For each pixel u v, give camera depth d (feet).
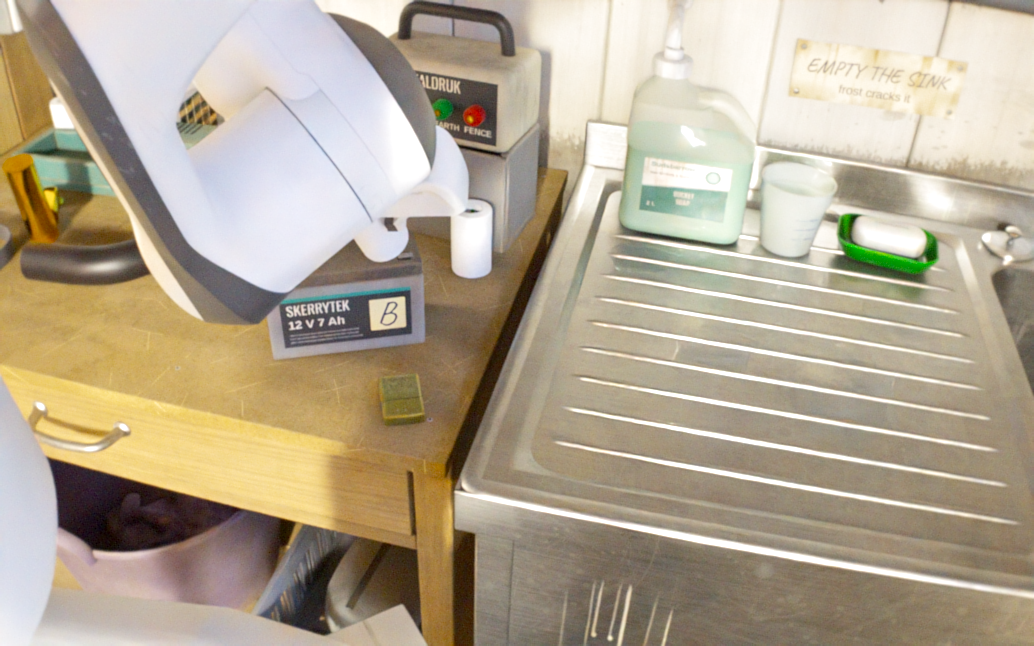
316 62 1.467
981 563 2.099
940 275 3.245
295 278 1.564
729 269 3.218
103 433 2.933
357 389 2.682
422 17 3.670
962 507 2.283
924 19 3.167
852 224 3.443
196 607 0.919
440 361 2.804
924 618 2.176
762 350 2.820
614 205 3.580
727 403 2.607
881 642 2.269
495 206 3.201
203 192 1.321
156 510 4.783
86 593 0.925
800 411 2.593
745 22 3.359
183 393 2.637
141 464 2.978
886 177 3.513
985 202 3.456
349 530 2.909
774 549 2.137
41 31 0.931
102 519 4.822
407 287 2.729
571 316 2.947
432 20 3.668
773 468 2.398
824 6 3.242
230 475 2.878
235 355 2.794
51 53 0.942
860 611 2.215
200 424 2.610
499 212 3.209
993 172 3.433
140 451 2.935
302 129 1.456
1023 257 3.311
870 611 2.206
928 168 3.502
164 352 2.794
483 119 2.971
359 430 2.537
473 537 3.156
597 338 2.855
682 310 2.984
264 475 2.830
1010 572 2.073
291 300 2.658
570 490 2.289
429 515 2.739
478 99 2.982
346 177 1.488
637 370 2.729
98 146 1.081
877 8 3.192
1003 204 3.439
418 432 2.539
